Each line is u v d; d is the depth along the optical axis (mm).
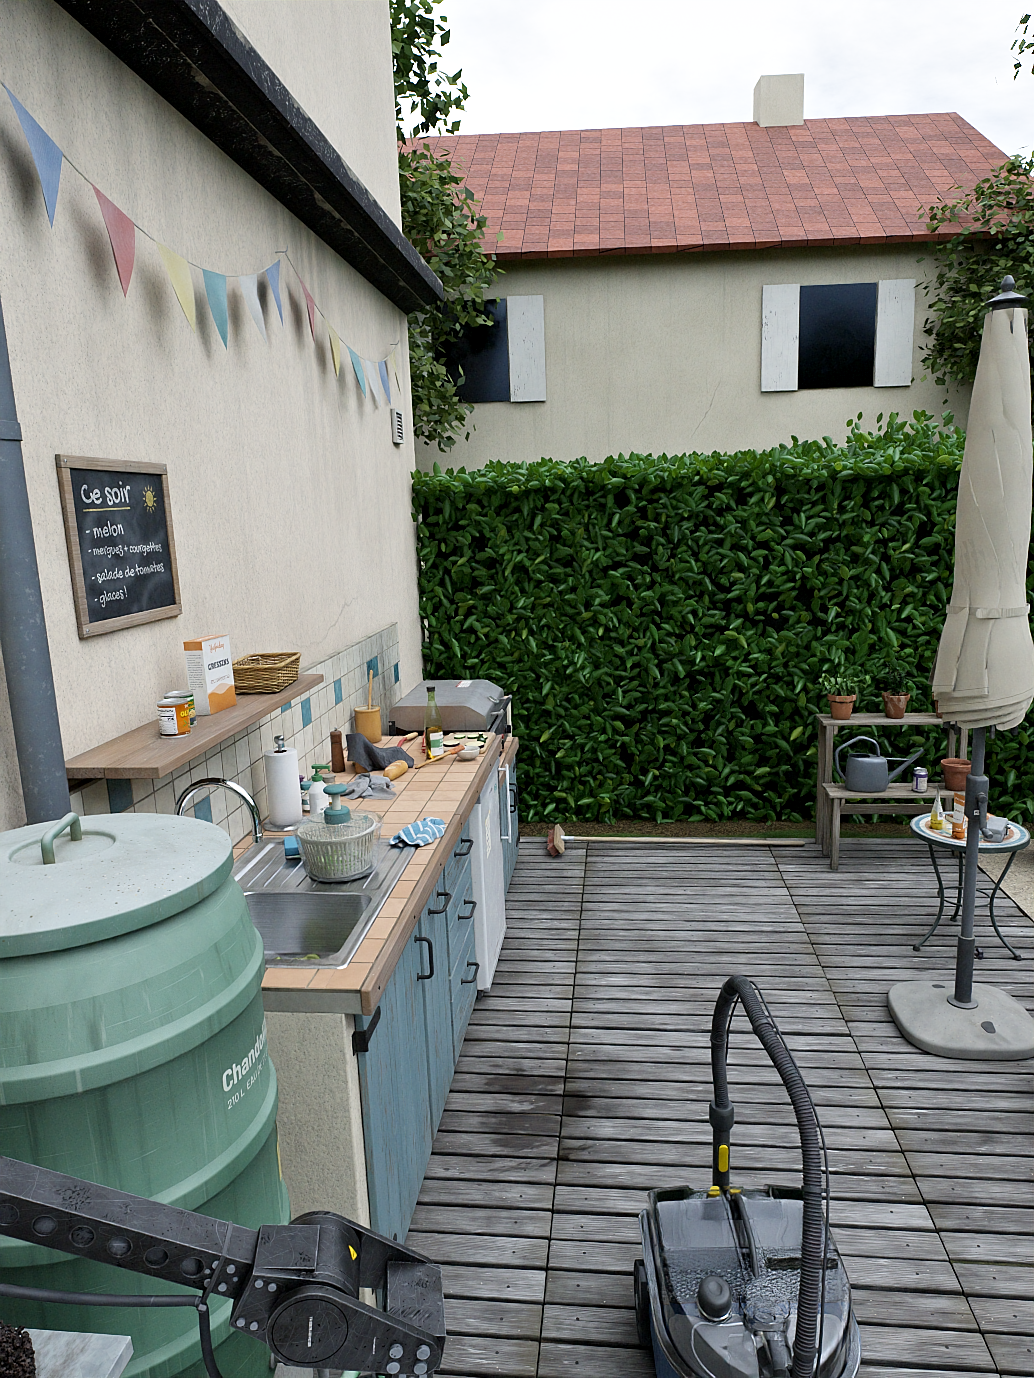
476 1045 3282
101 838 1465
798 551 5111
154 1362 1316
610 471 5217
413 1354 684
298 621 3413
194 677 2359
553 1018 3432
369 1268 752
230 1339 1412
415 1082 2448
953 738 4855
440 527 5375
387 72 4877
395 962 2097
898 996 3388
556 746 5533
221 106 2594
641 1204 2503
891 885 4492
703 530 5203
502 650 5440
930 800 5329
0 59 1800
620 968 3783
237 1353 1433
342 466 3983
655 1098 2952
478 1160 2699
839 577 5147
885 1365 2029
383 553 4650
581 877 4744
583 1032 3333
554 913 4323
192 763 2495
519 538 5300
